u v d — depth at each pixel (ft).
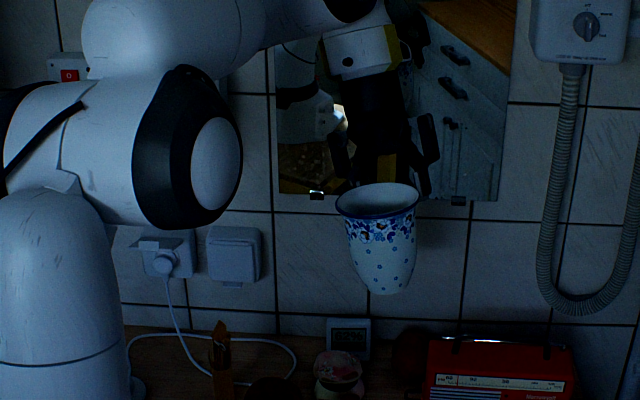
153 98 1.916
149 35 2.035
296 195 4.329
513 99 3.966
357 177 3.468
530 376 3.937
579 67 3.636
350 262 4.522
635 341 4.397
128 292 4.747
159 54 2.050
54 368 1.810
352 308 4.682
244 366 4.559
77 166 1.930
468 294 4.572
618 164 4.097
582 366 4.787
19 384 1.812
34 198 1.833
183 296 4.730
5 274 1.765
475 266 4.474
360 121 3.410
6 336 1.787
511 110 3.997
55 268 1.783
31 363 1.796
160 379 4.457
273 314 4.745
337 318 4.527
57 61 3.926
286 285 4.630
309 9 2.969
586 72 3.863
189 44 2.114
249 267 4.390
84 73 3.949
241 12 2.295
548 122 4.013
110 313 1.906
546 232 4.116
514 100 3.969
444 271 4.506
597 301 4.255
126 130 1.893
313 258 4.525
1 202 1.842
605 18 3.437
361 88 3.282
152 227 4.434
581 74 3.660
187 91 1.942
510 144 4.089
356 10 3.018
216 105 1.970
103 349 1.886
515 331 4.683
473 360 4.030
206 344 4.716
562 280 4.483
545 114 3.993
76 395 1.848
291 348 4.693
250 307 4.731
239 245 4.328
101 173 1.909
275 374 4.506
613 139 4.030
